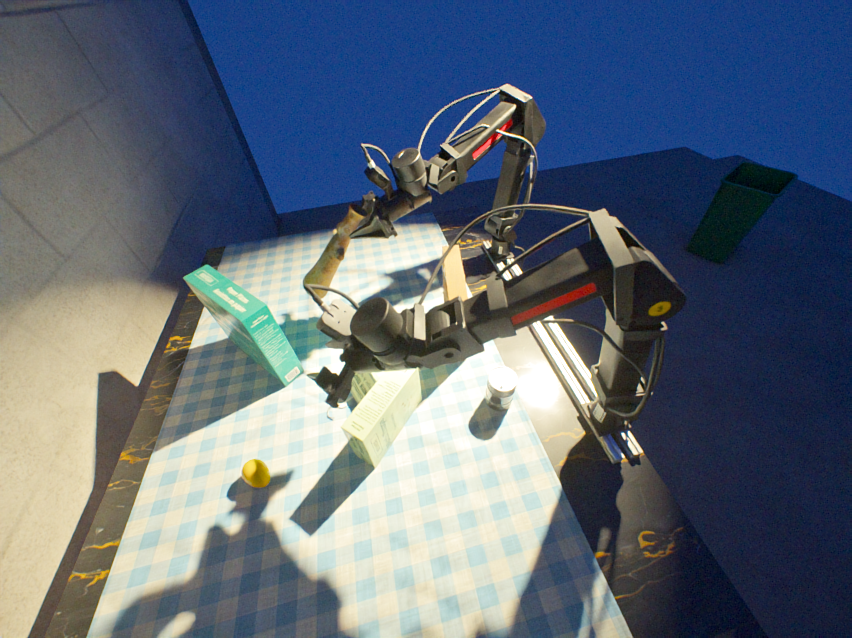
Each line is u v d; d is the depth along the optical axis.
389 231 0.688
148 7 1.400
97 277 0.839
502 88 0.757
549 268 0.392
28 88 0.764
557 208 0.424
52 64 0.846
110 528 0.589
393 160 0.683
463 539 0.554
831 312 1.853
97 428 0.749
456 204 2.883
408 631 0.480
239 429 0.707
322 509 0.594
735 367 1.635
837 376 1.577
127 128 1.087
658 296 0.364
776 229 2.422
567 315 1.924
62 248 0.760
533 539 0.550
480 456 0.647
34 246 0.697
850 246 2.249
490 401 0.695
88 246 0.833
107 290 0.861
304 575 0.530
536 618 0.483
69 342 0.727
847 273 2.067
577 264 0.373
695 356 1.690
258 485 0.605
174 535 0.576
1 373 0.589
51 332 0.693
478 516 0.576
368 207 0.755
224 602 0.511
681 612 0.482
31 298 0.668
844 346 1.693
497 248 1.021
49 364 0.675
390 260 1.099
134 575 0.539
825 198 3.810
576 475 0.617
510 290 0.406
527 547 0.543
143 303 0.982
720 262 2.174
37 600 0.569
